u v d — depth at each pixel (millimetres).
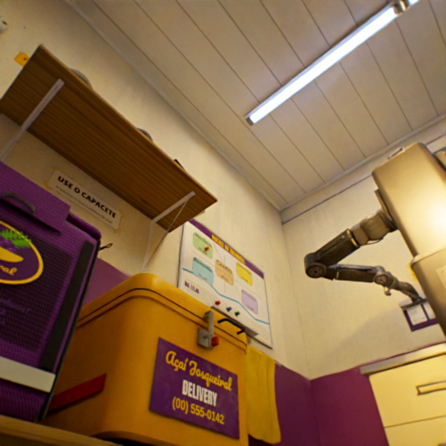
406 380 1381
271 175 3158
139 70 2468
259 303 2253
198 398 831
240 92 2609
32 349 619
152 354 789
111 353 787
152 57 2434
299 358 2350
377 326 2204
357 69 2484
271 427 1628
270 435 1607
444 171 1090
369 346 2171
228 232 2410
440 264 926
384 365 1445
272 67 2477
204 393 853
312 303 2625
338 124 2792
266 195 3296
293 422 1943
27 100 1345
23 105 1360
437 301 887
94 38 2235
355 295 2421
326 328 2436
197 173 2466
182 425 763
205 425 808
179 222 1815
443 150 2610
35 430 560
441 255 936
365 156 3008
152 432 702
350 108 2695
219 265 2093
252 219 2843
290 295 2720
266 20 2265
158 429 715
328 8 2215
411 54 2410
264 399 1682
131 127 1425
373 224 1382
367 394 2032
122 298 881
